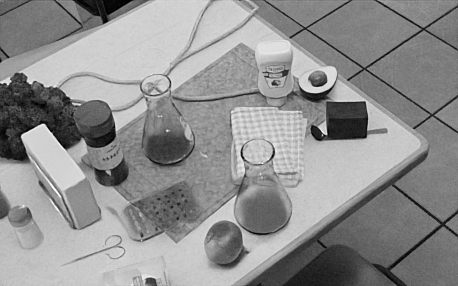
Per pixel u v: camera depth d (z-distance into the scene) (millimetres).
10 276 1279
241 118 1452
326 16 2847
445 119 2436
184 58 1617
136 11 1752
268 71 1424
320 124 1459
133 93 1563
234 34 1666
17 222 1255
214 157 1418
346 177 1364
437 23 2763
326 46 2727
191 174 1394
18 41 2896
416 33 2737
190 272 1254
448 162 2314
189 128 1409
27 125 1405
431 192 2241
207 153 1427
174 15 1730
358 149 1407
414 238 2136
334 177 1367
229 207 1340
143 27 1710
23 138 1332
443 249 2103
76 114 1285
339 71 2631
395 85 2562
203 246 1288
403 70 2609
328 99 1498
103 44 1680
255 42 1641
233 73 1573
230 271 1249
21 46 2874
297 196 1344
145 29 1704
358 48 2705
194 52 1626
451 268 2060
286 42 1409
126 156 1439
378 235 2153
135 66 1620
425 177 2281
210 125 1476
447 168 2298
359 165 1381
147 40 1677
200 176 1389
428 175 2286
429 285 2030
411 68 2612
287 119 1454
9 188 1414
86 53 1664
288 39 1640
